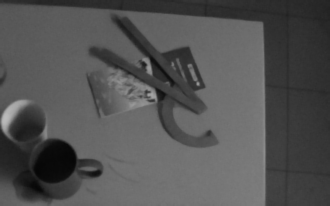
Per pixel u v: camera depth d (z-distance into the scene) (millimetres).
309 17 2099
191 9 2084
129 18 1183
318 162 1859
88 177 1018
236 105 1112
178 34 1172
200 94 1118
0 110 1083
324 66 2013
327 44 2053
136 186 1034
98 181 1034
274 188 1815
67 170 1035
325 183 1829
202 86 1123
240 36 1178
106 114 1088
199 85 1123
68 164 1040
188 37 1171
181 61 1144
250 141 1082
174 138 1077
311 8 2117
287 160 1857
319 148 1880
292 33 2064
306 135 1898
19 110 1014
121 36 1164
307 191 1815
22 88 1104
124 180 1038
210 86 1126
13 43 1145
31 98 1096
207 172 1052
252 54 1162
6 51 1137
